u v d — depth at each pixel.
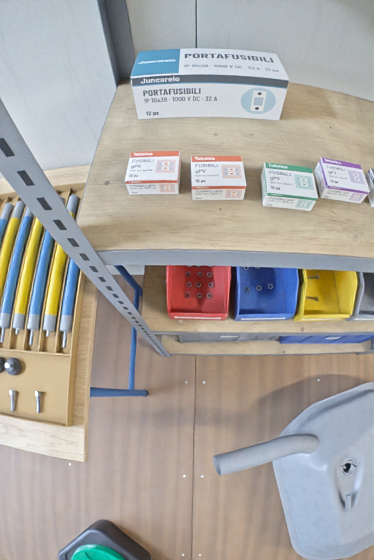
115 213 0.350
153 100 0.370
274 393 1.281
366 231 0.342
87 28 0.330
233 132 0.392
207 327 0.790
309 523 0.859
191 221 0.345
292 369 1.311
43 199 0.228
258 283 0.821
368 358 1.316
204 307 0.802
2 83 0.404
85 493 1.141
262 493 1.142
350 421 0.935
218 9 0.310
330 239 0.337
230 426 1.241
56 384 0.525
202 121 0.401
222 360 1.330
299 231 0.340
